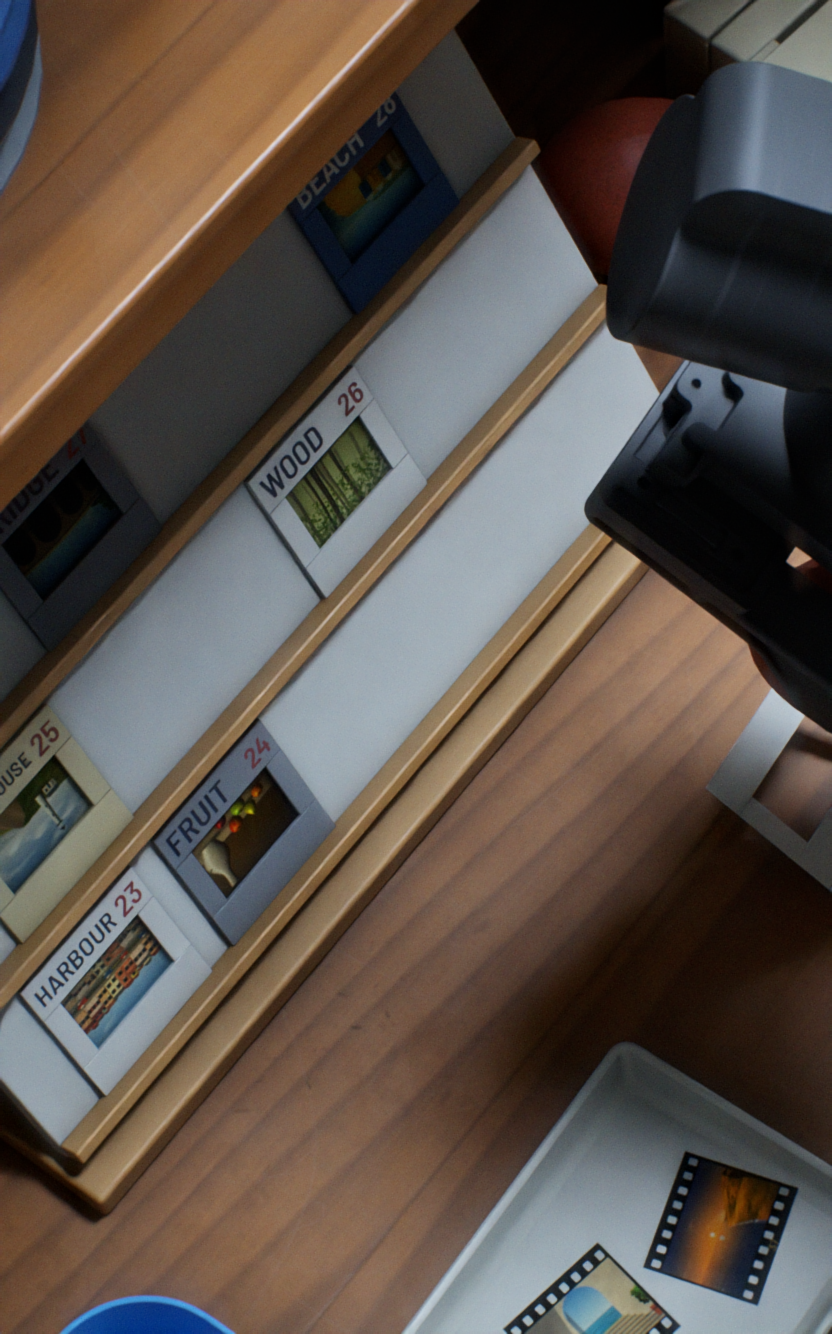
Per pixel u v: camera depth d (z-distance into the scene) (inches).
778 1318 39.46
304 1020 41.87
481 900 42.45
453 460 42.03
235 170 29.30
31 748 38.87
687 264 30.00
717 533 34.66
